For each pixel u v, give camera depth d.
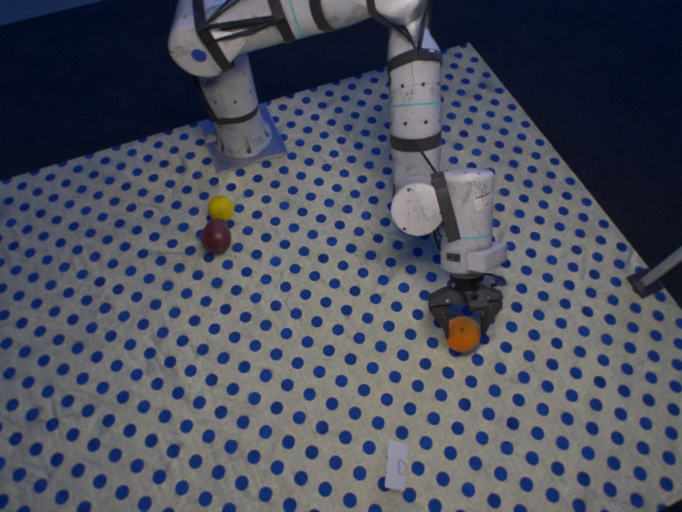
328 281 1.118
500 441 0.955
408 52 0.893
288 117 1.356
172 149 1.300
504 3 2.878
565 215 1.207
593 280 1.123
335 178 1.257
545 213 1.210
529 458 0.940
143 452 0.941
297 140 1.317
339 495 0.908
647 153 2.340
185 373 1.015
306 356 1.034
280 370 1.020
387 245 1.164
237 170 1.268
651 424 0.971
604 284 1.118
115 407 0.981
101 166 1.272
